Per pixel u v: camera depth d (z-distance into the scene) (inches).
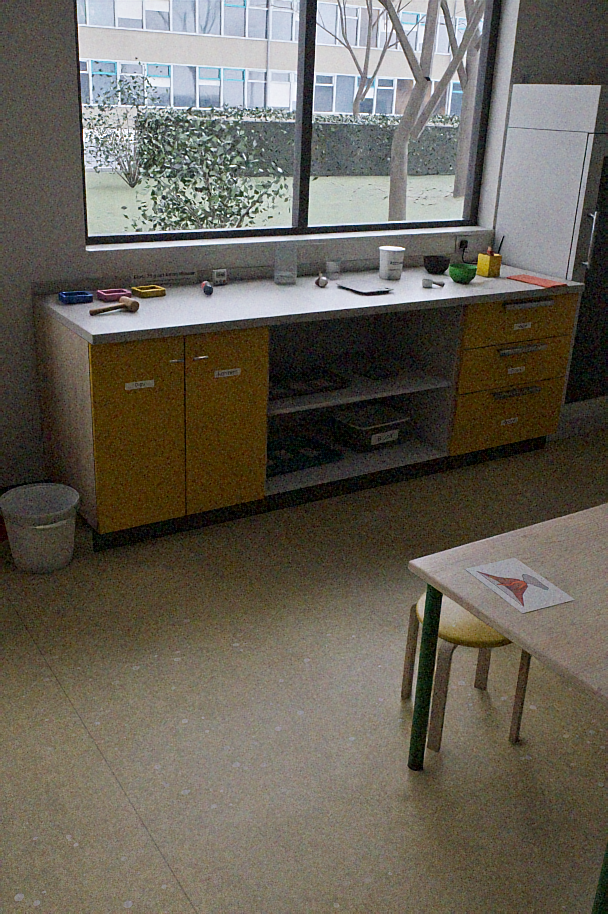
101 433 122.59
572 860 80.84
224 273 148.73
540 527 90.94
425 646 85.39
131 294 135.84
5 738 93.02
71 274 138.91
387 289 147.71
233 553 132.61
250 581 125.14
